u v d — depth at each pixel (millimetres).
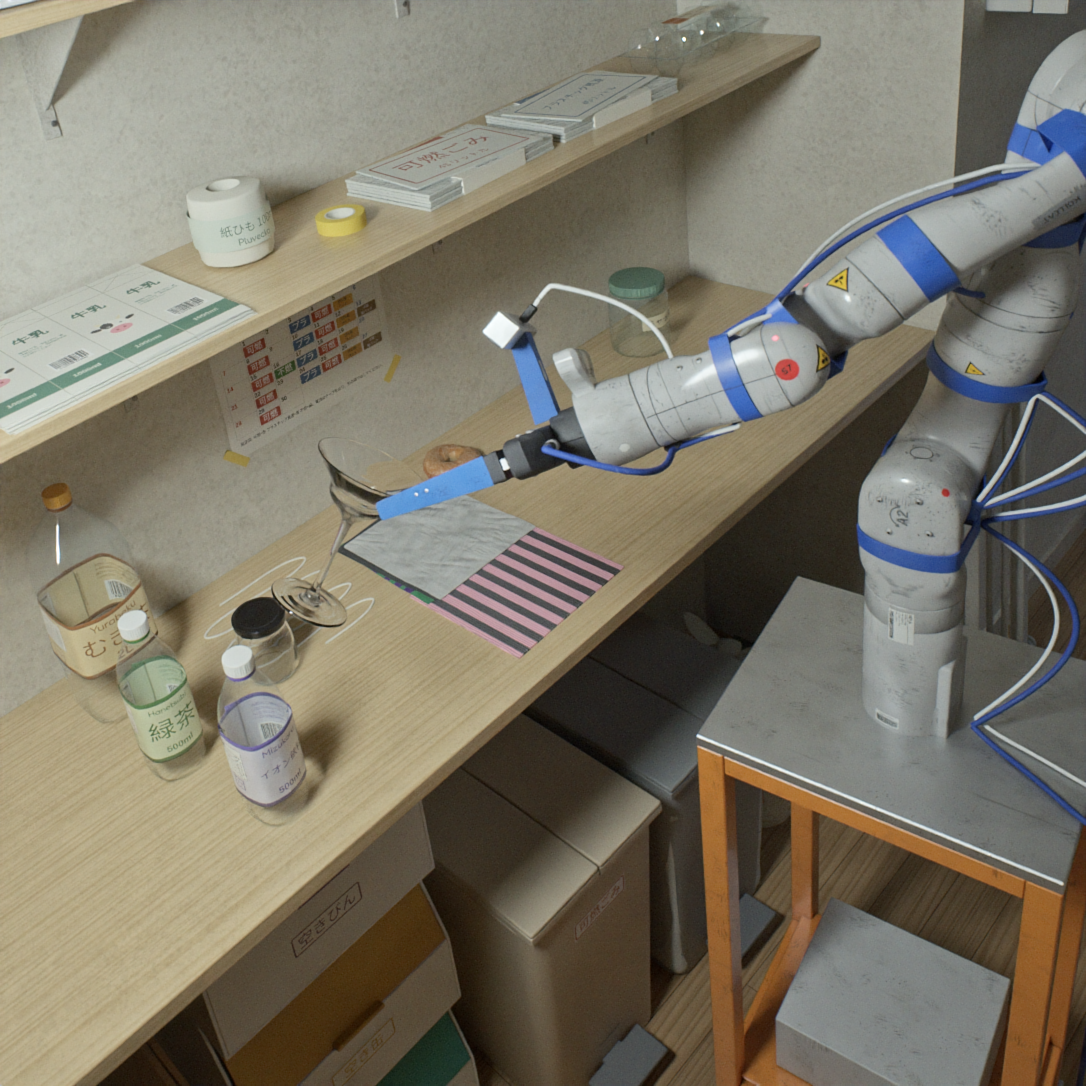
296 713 1304
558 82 1781
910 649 1140
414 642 1377
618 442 956
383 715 1279
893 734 1193
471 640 1364
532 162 1457
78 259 1311
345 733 1264
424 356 1730
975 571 2023
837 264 924
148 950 1063
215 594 1527
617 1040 1707
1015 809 1092
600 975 1607
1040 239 926
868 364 1769
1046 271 931
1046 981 1078
